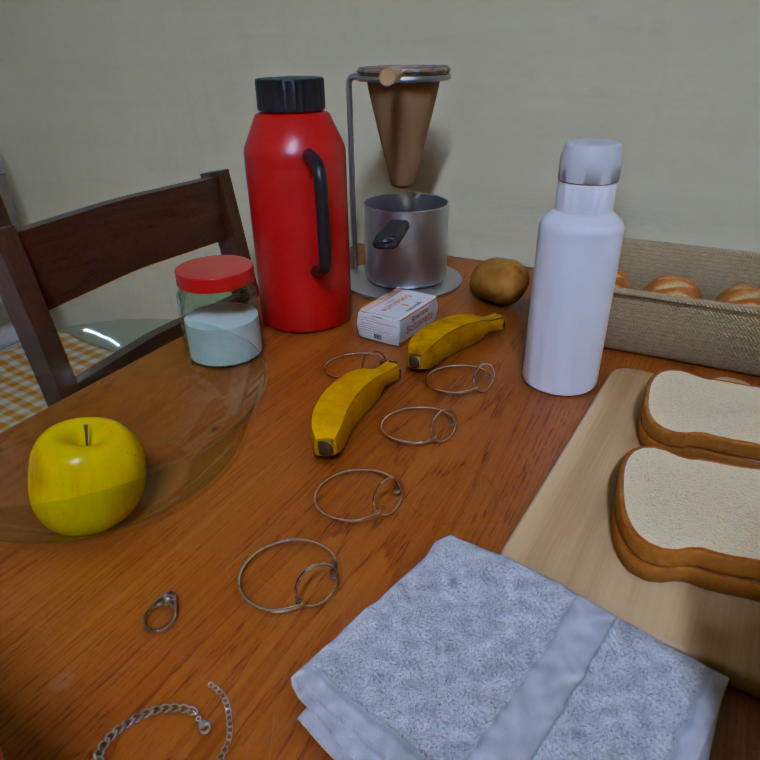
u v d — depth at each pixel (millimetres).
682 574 365
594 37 779
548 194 889
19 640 357
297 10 947
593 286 533
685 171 796
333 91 977
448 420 538
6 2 1222
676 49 744
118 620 368
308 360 665
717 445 457
